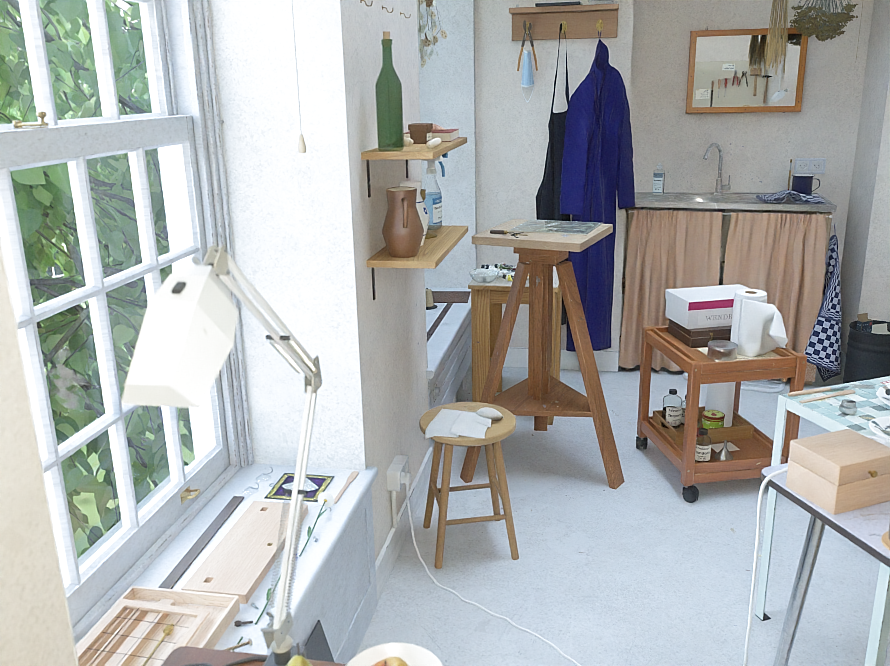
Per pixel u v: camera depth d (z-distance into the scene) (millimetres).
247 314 2309
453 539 2871
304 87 2092
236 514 2157
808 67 4203
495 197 4334
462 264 4426
